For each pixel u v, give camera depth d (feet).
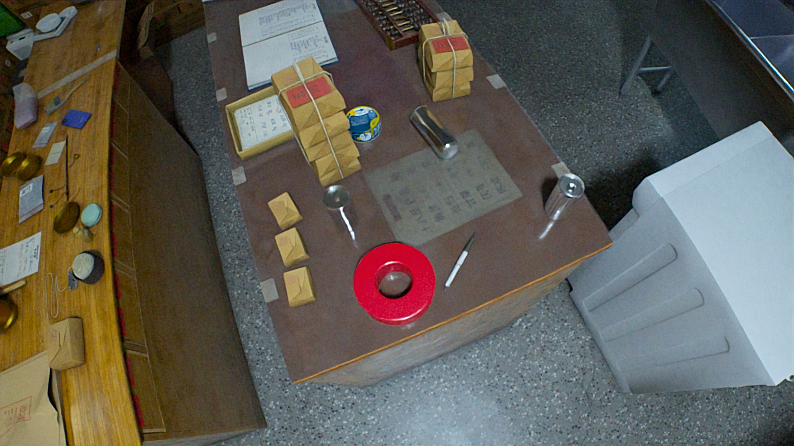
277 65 3.405
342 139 2.519
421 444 4.929
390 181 2.873
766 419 4.541
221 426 3.906
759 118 3.861
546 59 7.540
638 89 7.146
